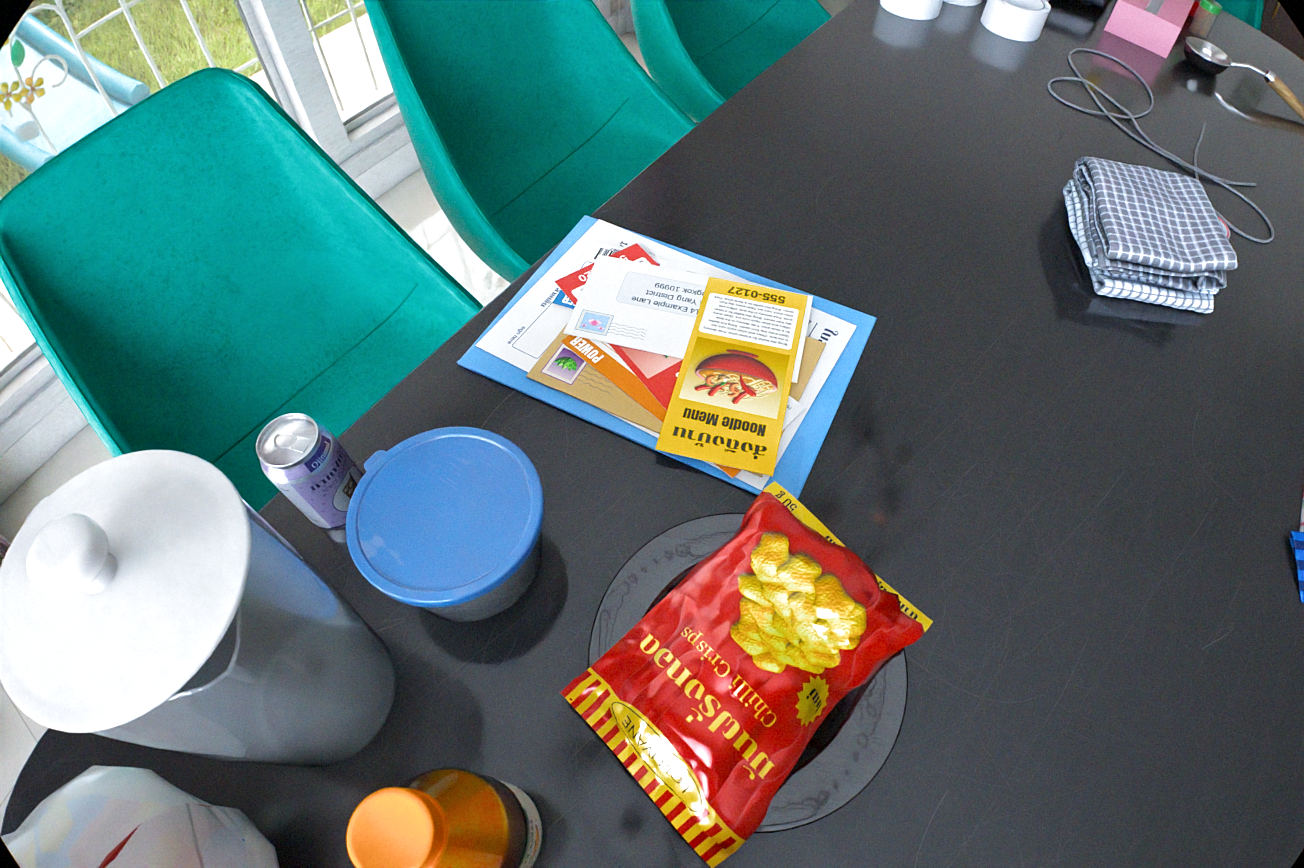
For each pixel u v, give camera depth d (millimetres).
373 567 408
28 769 400
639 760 403
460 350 609
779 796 400
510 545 418
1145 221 635
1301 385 605
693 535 493
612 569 497
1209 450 560
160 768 411
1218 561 501
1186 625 473
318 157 801
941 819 406
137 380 777
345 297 967
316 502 460
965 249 693
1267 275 694
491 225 981
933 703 446
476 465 449
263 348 906
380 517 427
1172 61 979
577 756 427
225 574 253
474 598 406
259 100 740
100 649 230
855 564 446
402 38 908
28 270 624
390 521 426
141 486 270
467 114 1070
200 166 740
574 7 1095
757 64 1454
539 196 1181
